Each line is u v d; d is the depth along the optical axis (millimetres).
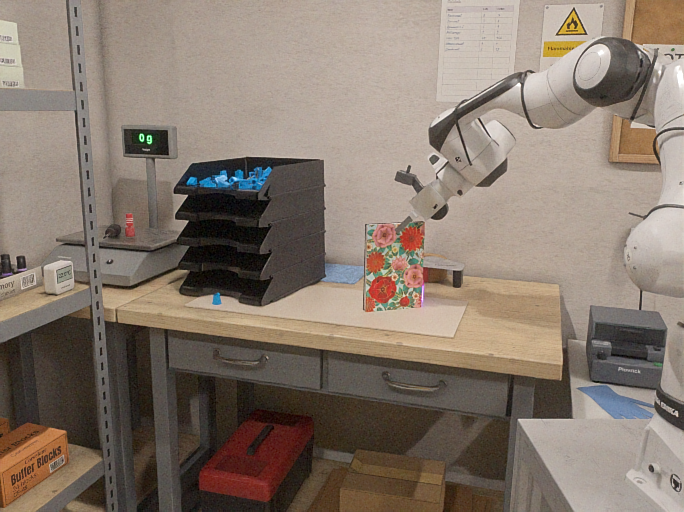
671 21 1627
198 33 2033
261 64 1993
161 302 1618
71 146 2050
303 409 2212
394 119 1905
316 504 1866
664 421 897
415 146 1903
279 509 1775
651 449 910
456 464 2082
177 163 2155
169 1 2040
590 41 1085
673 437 874
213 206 1735
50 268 1395
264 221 1546
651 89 945
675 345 876
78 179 2093
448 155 1351
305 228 1730
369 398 1490
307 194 1723
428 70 1845
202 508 1761
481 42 1785
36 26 1871
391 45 1862
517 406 1374
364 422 2151
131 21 2095
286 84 1982
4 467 1383
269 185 1550
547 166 1803
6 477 1380
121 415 1714
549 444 1031
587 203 1792
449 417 2055
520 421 1105
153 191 2014
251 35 1982
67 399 2131
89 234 1460
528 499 1115
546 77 1145
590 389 1525
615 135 1714
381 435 2142
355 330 1437
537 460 1009
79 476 1505
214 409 2225
